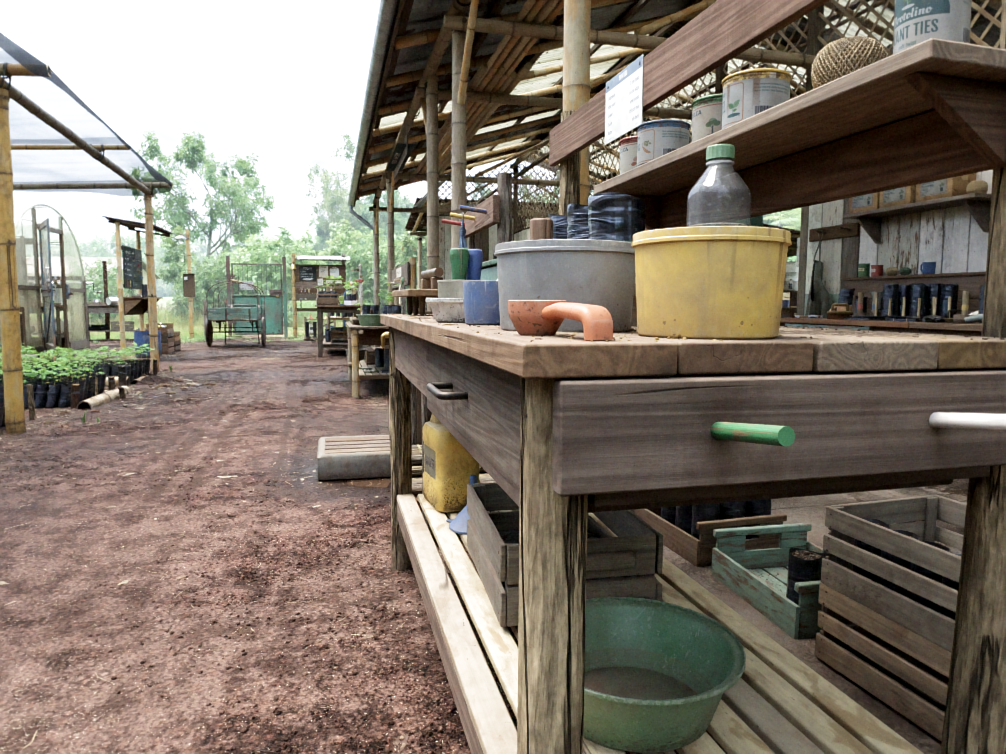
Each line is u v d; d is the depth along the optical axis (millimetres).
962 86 662
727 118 974
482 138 9786
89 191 7834
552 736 623
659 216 1435
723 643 973
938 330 3260
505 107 8861
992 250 734
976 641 757
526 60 6807
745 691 1007
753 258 607
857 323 3735
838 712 950
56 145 5851
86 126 5317
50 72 4035
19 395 4220
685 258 616
